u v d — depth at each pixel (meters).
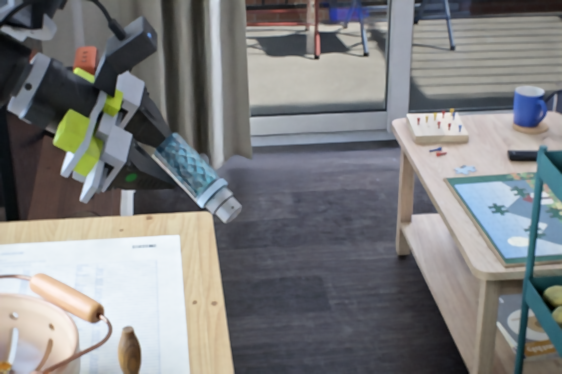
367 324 2.907
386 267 3.187
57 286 1.300
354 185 3.700
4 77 0.932
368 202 3.580
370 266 3.192
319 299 3.026
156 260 1.584
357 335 2.859
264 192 3.653
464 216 2.552
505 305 2.737
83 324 1.428
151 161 0.978
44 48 3.679
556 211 2.558
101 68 0.952
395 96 4.034
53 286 1.302
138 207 3.554
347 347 2.808
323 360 2.755
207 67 3.595
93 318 1.262
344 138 4.066
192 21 3.640
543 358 2.542
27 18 0.941
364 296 3.038
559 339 2.095
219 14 3.566
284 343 2.826
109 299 1.485
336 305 2.995
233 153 3.865
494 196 2.628
